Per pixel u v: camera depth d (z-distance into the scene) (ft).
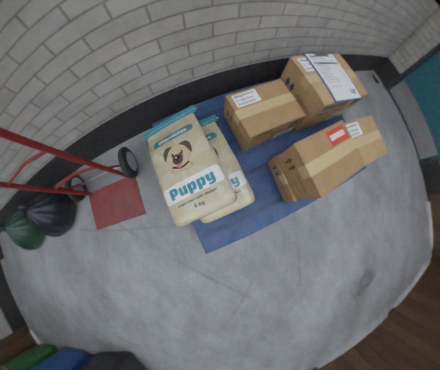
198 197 2.036
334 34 1.960
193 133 2.195
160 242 3.198
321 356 2.790
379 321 2.806
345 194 3.236
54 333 2.877
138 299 3.077
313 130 2.894
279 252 3.149
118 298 3.075
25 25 0.408
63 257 3.165
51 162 2.525
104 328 2.976
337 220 3.185
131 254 3.177
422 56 1.434
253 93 2.312
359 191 3.236
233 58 2.297
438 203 2.622
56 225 2.616
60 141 2.217
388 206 3.181
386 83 3.406
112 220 3.227
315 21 1.650
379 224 3.144
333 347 2.810
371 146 2.041
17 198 2.625
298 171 1.956
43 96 1.284
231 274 3.122
